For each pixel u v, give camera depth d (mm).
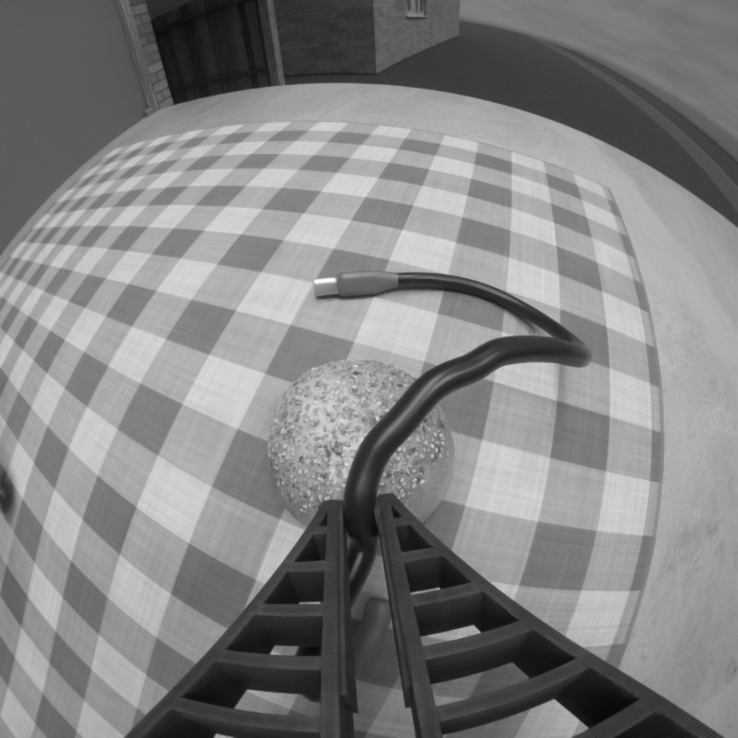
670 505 118
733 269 214
